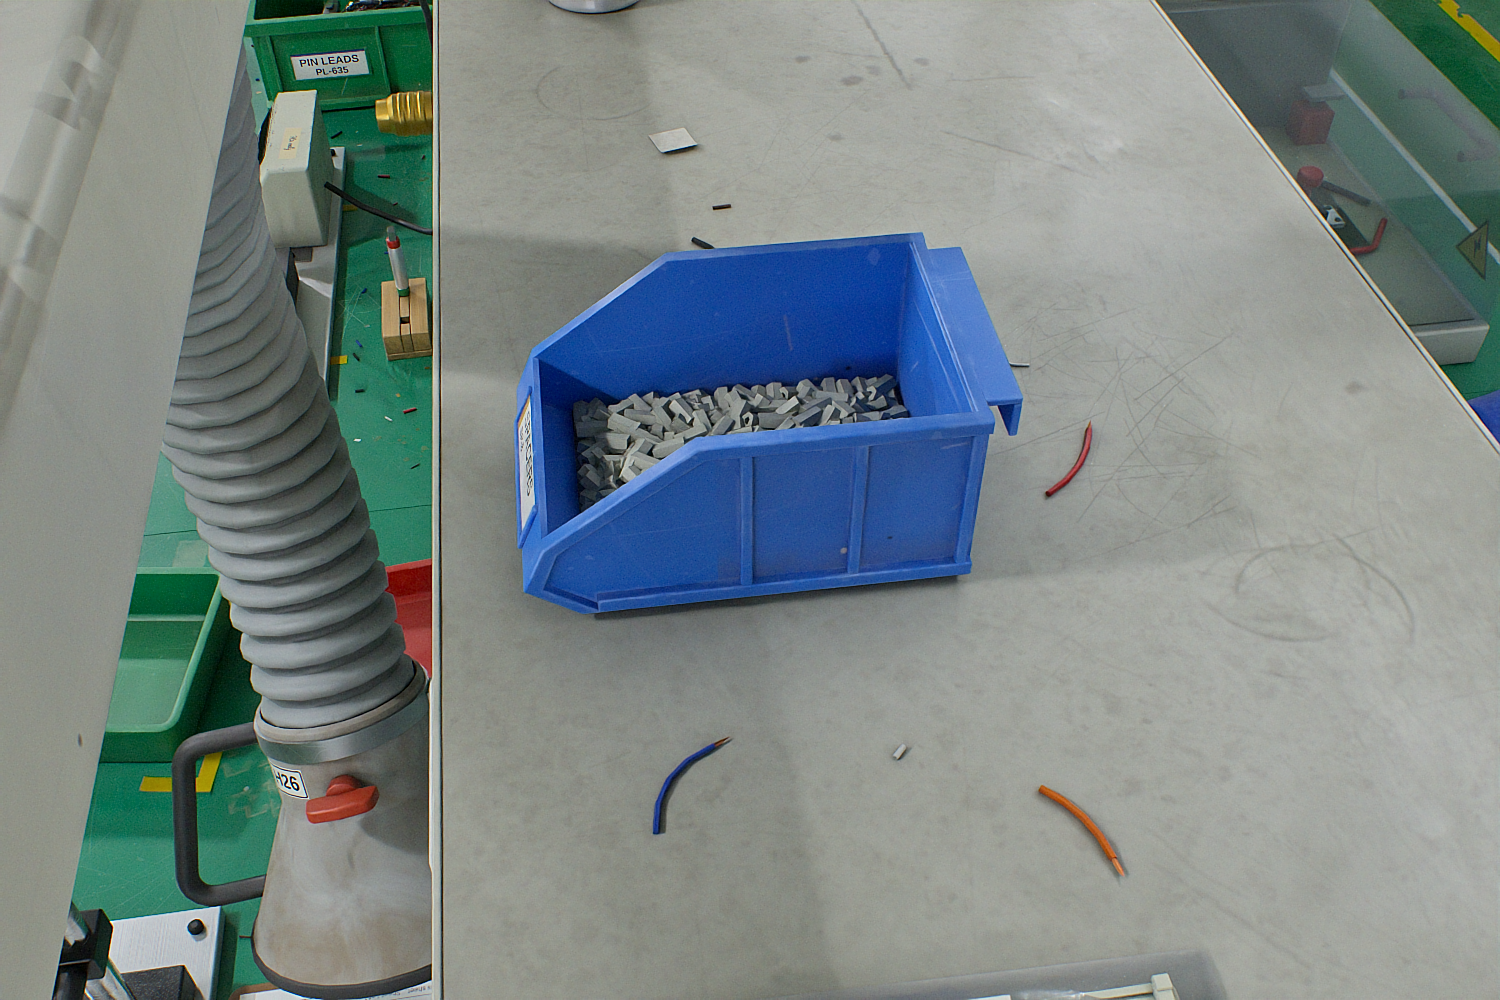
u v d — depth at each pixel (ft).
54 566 0.272
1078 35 2.565
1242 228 2.137
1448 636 1.580
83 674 0.281
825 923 1.334
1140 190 2.210
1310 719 1.500
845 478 1.506
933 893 1.356
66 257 0.297
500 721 1.496
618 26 2.586
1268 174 2.242
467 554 1.665
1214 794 1.434
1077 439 1.807
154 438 0.344
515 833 1.401
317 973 2.489
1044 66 2.485
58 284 0.291
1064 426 1.824
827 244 1.682
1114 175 2.240
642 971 1.300
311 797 2.490
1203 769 1.455
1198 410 1.846
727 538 1.546
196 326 1.968
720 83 2.441
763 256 1.672
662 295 1.692
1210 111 2.378
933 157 2.276
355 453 4.232
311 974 2.494
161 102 0.383
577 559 1.536
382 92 5.616
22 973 0.238
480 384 1.880
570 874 1.369
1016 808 1.422
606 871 1.372
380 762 2.486
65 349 0.290
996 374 1.516
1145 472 1.764
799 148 2.294
